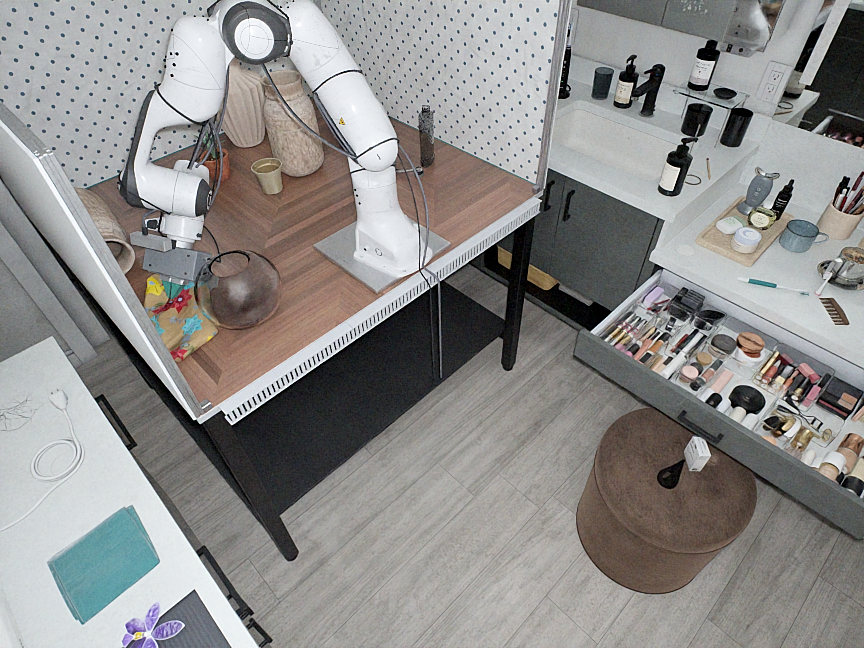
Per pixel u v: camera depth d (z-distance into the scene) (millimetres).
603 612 1670
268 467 1779
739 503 1436
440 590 1726
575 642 1616
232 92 1739
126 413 2225
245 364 1237
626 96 1960
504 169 1774
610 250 1810
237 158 1875
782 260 1626
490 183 1727
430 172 1781
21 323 2146
